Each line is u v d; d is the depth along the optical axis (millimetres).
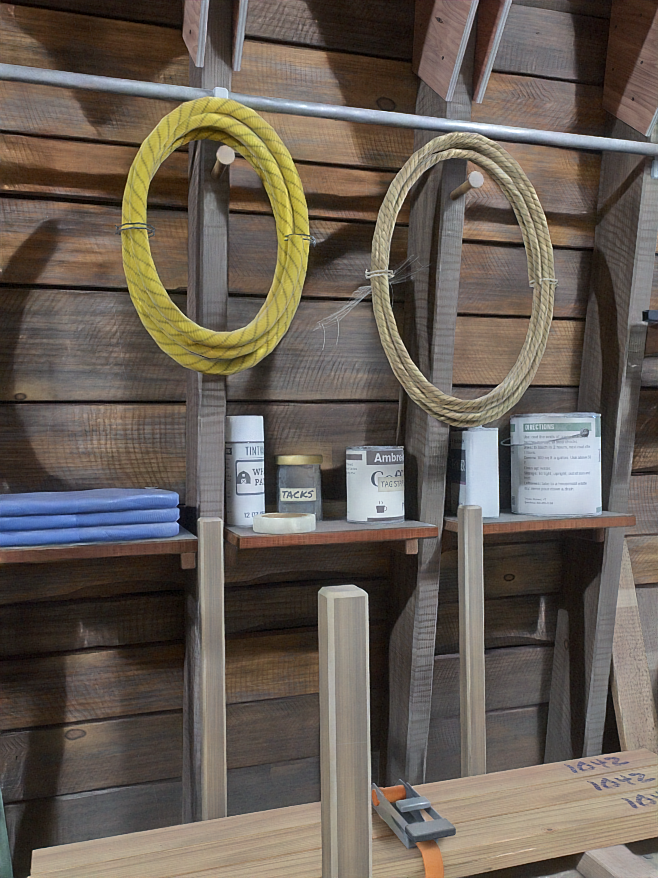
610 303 1562
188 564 1331
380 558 1590
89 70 1273
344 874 620
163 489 1431
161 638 1480
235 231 1390
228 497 1391
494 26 1268
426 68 1373
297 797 1629
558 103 1538
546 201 1565
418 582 1471
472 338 1569
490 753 1762
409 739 1525
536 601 1728
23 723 1427
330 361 1486
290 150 1393
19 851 1466
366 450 1393
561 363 1642
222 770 1199
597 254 1597
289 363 1462
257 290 1421
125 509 1225
